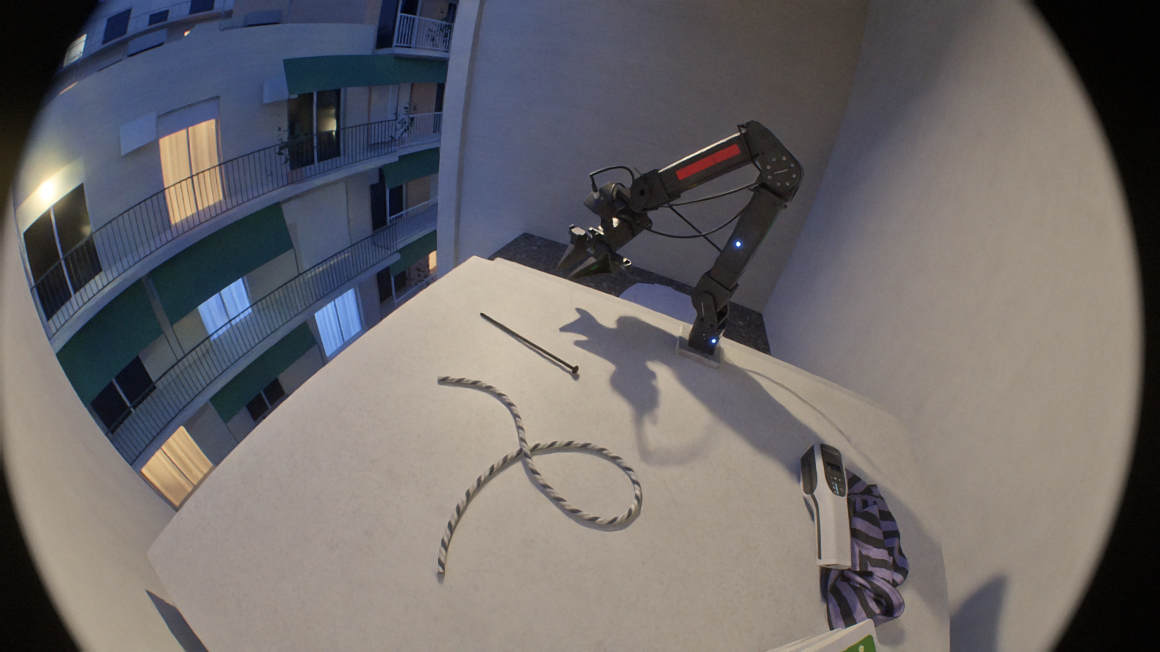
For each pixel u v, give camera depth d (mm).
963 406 547
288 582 242
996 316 465
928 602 262
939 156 721
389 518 340
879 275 1152
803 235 2164
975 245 564
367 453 396
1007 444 343
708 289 605
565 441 466
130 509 246
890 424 615
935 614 238
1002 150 363
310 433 393
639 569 347
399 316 615
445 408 480
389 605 265
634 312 762
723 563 359
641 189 625
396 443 419
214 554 220
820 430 568
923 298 832
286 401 418
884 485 471
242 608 193
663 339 704
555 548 356
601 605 309
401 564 303
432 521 351
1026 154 255
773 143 420
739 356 708
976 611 210
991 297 490
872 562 336
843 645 151
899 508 427
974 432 477
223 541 238
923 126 797
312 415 415
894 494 454
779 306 2331
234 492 290
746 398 607
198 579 185
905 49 785
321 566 271
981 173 495
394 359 531
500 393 512
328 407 432
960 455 505
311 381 458
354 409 442
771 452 512
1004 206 409
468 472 411
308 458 365
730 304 2682
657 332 719
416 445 424
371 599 263
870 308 1184
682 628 292
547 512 390
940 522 484
